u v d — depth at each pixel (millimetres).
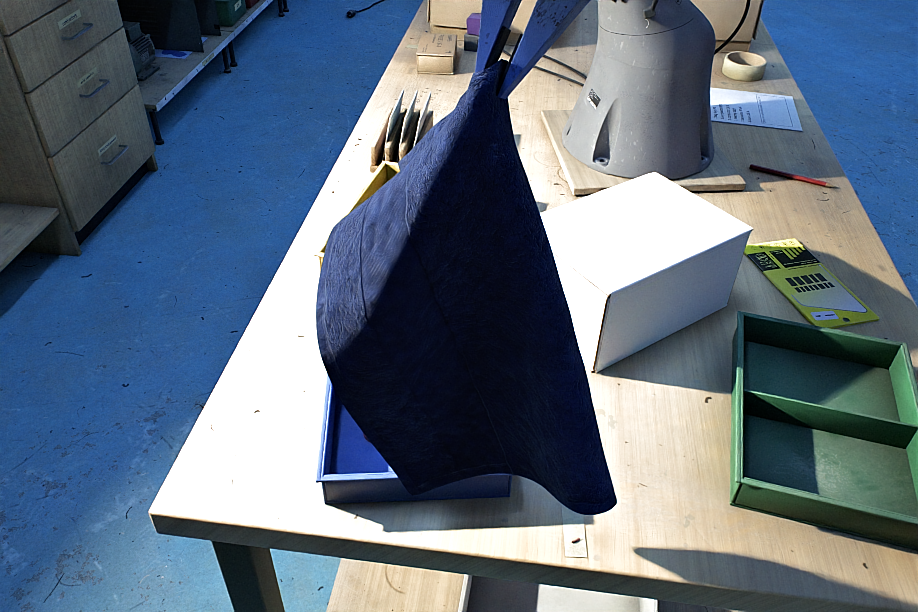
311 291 918
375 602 1296
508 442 512
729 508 687
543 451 480
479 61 379
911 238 2569
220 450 724
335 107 3261
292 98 3322
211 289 2258
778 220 1071
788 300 928
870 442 747
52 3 2095
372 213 426
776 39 4055
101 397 1907
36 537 1591
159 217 2556
